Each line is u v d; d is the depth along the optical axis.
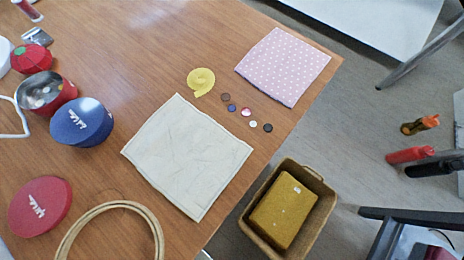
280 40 0.421
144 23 0.450
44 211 0.280
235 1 0.482
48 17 0.459
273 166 1.061
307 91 0.374
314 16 1.205
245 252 0.900
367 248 0.905
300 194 0.878
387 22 1.181
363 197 0.995
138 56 0.410
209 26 0.446
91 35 0.435
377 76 1.304
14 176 0.310
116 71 0.394
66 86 0.346
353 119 1.174
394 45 1.105
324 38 1.444
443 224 0.573
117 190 0.302
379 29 1.157
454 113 1.187
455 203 0.982
